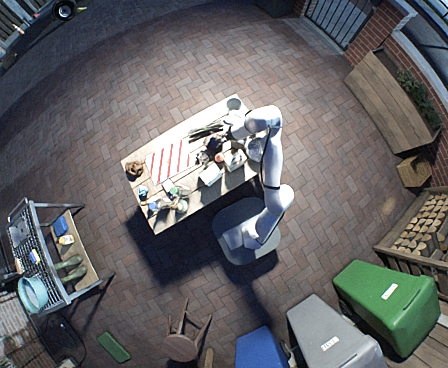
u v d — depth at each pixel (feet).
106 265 4.656
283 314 4.431
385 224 4.873
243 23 6.342
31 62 6.449
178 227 4.909
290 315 4.107
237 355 3.450
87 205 4.988
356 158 5.285
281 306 4.482
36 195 5.016
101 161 5.248
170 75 5.804
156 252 4.772
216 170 2.691
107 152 5.301
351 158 5.275
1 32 5.810
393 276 2.874
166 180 3.038
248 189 5.101
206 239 4.863
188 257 4.768
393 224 4.865
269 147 1.655
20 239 2.677
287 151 5.301
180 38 6.169
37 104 5.793
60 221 4.082
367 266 3.891
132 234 4.854
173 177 3.102
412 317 1.770
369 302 2.788
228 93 5.647
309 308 3.933
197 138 3.227
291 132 5.410
